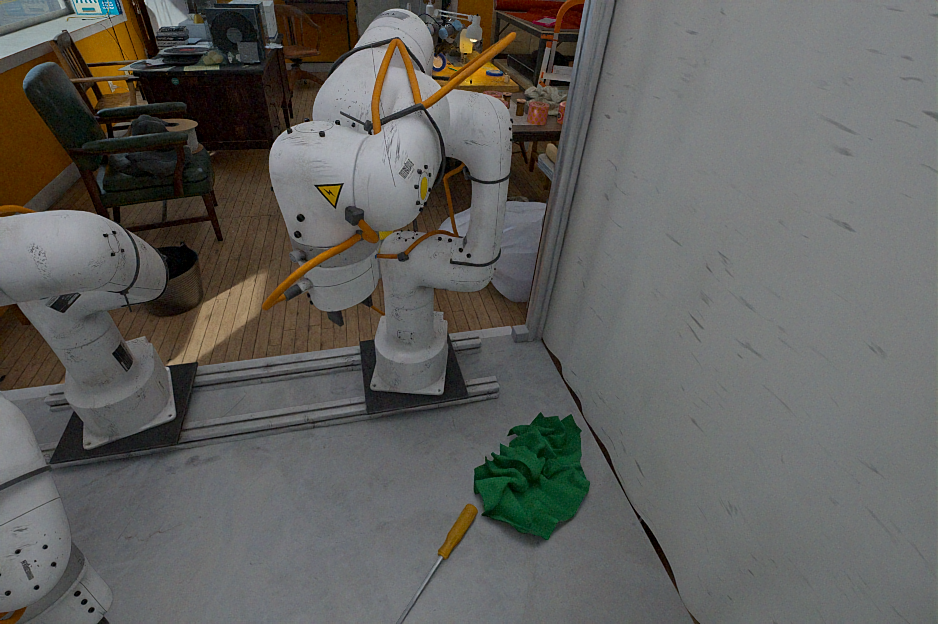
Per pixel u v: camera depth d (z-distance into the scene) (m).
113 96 3.428
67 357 0.599
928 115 0.284
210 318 2.166
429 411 0.806
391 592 0.577
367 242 0.386
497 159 0.544
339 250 0.356
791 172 0.381
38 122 2.867
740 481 0.484
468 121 0.523
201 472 0.688
